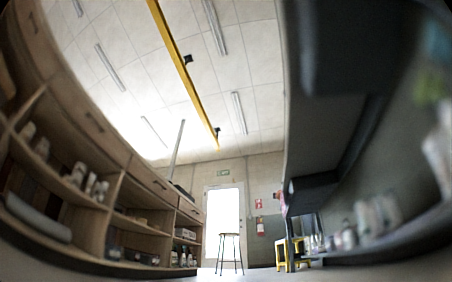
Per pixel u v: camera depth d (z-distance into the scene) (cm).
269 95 304.0
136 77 264.1
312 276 93.4
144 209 155.5
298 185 120.3
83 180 99.8
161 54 234.0
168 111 335.2
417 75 25.6
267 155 442.6
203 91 298.8
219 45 224.1
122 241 134.0
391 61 33.2
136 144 422.3
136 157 106.2
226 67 259.9
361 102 65.3
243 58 245.9
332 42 35.4
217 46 225.4
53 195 73.6
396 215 37.7
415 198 33.7
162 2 161.6
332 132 84.4
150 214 150.1
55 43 35.8
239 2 169.9
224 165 458.2
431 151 18.3
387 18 21.0
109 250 67.2
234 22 196.5
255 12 181.7
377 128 64.2
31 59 24.8
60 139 65.7
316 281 72.6
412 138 37.0
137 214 153.1
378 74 39.5
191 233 177.1
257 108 330.4
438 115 19.1
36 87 35.0
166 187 138.3
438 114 19.0
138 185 106.6
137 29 190.8
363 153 82.5
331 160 108.0
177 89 293.1
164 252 121.0
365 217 45.7
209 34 212.3
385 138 58.0
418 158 33.6
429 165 26.3
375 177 69.5
